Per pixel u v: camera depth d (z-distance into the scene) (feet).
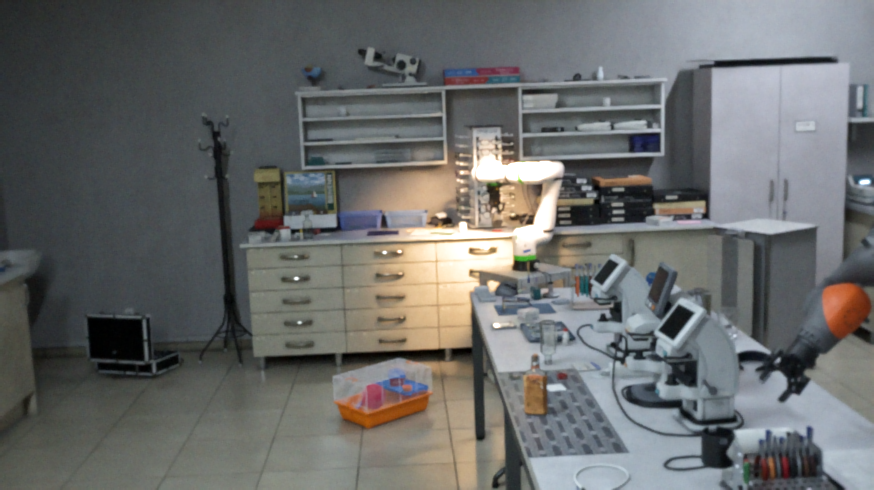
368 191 21.516
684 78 21.364
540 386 9.492
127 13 20.681
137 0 20.644
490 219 20.551
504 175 18.545
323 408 17.610
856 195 20.971
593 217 20.376
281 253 19.688
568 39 21.126
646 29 21.154
